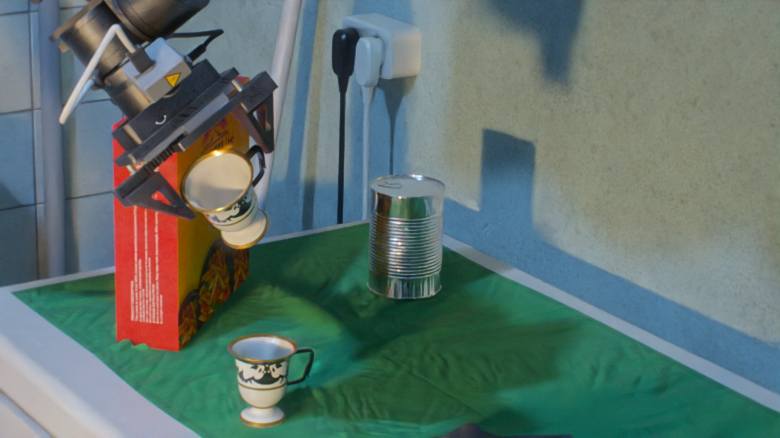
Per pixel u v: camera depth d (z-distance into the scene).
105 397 1.606
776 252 1.781
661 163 1.899
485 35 2.116
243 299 1.839
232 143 1.802
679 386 1.661
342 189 2.322
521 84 2.074
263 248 1.986
